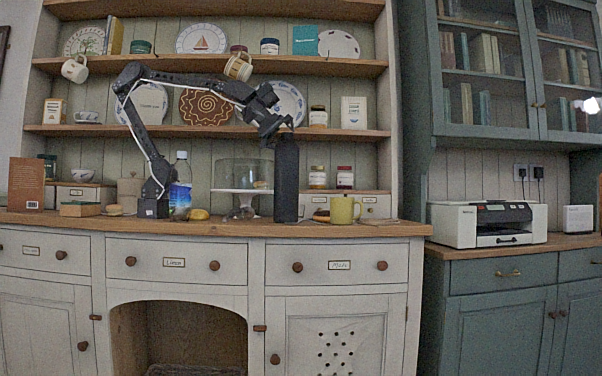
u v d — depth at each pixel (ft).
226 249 3.593
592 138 4.534
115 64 4.718
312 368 3.574
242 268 3.588
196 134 4.807
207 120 5.070
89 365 3.370
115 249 3.508
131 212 4.509
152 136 5.006
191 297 3.535
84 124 4.531
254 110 3.721
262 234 3.555
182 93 5.098
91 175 4.666
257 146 5.190
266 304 3.574
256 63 4.827
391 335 3.632
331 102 5.318
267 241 3.633
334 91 5.335
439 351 3.801
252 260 3.605
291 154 3.969
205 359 4.880
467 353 3.762
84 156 4.996
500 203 4.194
